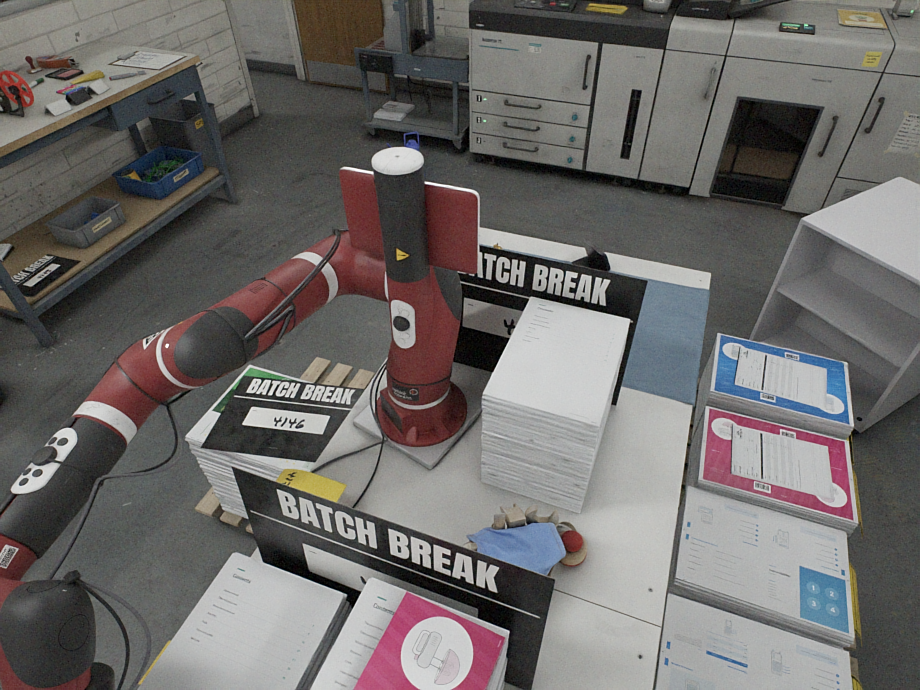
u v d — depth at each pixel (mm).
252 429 1780
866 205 2307
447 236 1021
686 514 1786
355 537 860
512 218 3649
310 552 939
